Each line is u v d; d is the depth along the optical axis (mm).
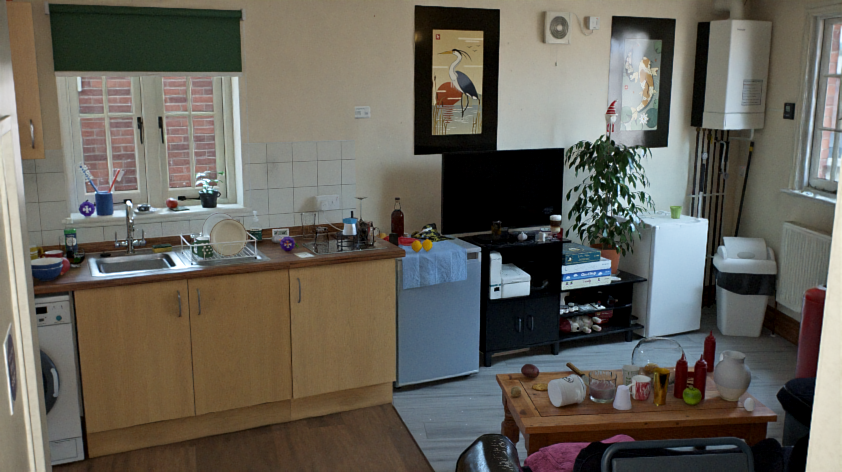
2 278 872
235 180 4633
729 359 3497
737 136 6306
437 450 3957
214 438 4073
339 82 4615
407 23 4911
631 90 5757
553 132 5533
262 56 4395
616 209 5905
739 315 5684
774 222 5820
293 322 4124
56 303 3612
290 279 4073
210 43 4242
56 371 3645
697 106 5984
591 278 5318
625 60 5683
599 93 5642
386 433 4143
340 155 4700
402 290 4544
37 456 1138
